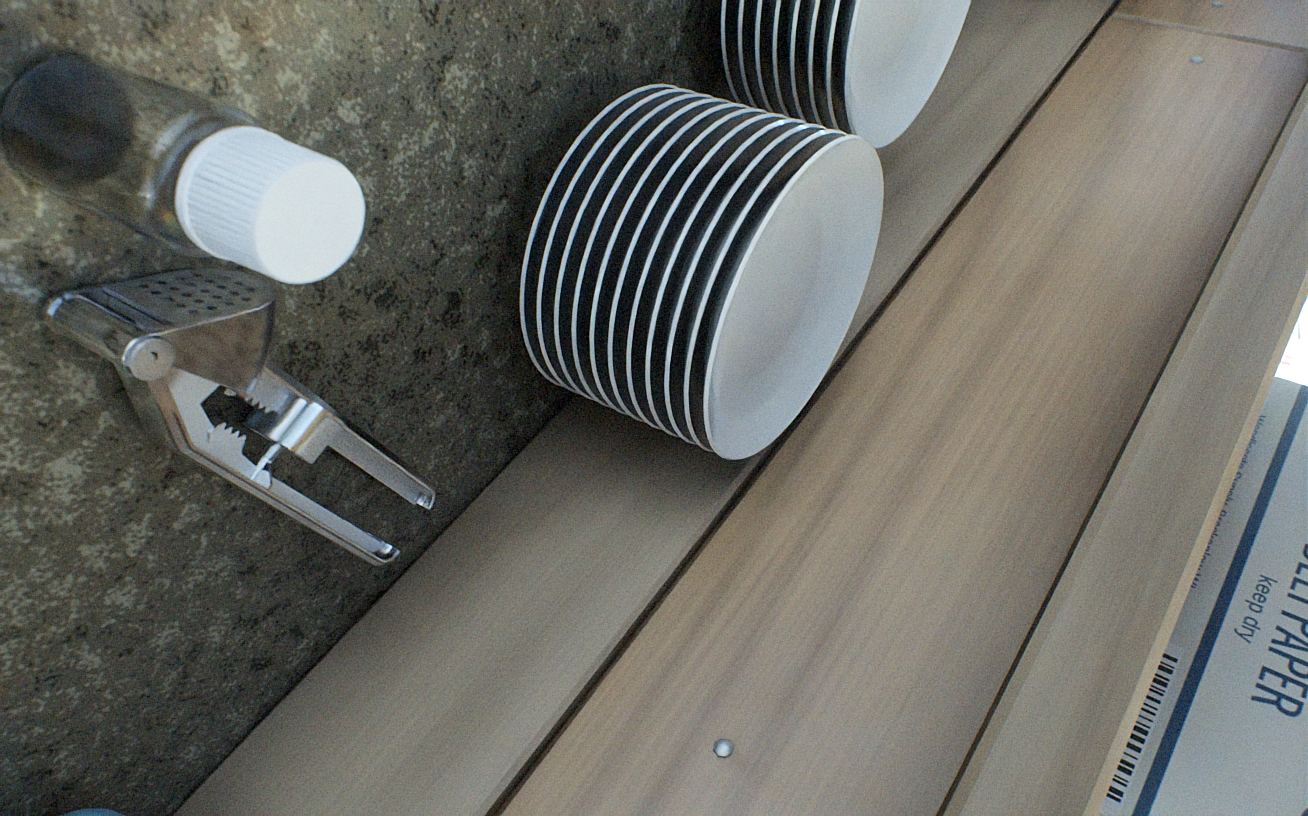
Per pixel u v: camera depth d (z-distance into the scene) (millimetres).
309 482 355
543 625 403
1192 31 670
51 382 258
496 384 429
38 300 246
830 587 408
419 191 342
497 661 394
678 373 389
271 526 348
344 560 391
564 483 450
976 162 584
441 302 376
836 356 491
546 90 376
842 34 410
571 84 388
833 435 461
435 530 436
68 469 272
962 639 388
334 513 355
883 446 454
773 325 417
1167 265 518
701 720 375
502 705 381
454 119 342
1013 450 447
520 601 411
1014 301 510
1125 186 564
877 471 445
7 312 241
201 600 335
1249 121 595
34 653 287
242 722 379
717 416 388
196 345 251
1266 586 487
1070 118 612
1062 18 683
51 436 264
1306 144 474
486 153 363
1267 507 514
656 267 379
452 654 397
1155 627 317
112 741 327
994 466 442
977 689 374
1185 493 349
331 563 385
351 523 385
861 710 372
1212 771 437
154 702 336
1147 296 504
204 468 288
